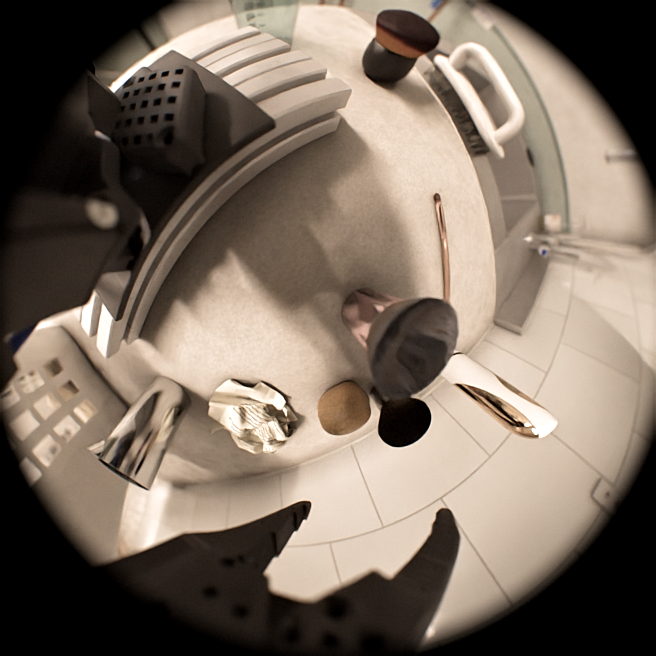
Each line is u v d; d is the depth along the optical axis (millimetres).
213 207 69
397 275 122
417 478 110
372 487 125
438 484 92
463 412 143
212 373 109
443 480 92
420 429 94
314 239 99
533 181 144
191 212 59
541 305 143
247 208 81
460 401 157
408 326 63
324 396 124
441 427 147
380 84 53
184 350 97
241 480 183
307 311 114
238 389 115
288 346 119
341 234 102
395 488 112
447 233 122
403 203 103
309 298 111
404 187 98
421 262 124
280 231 92
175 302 85
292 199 86
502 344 168
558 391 59
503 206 258
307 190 86
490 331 201
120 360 75
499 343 173
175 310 86
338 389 122
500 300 193
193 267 82
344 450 189
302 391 136
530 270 192
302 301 110
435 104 65
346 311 108
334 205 94
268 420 112
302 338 119
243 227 84
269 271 98
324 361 131
